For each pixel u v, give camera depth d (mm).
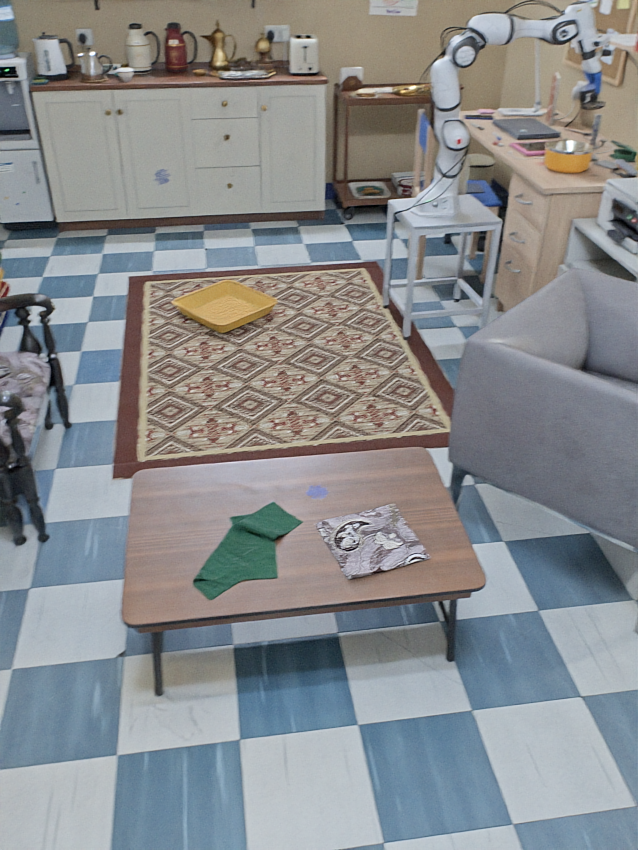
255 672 2077
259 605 1839
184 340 3631
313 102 4565
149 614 1815
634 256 2891
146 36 4636
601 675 2073
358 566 1940
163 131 4537
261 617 1875
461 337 3672
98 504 2651
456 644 2158
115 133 4498
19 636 2180
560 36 3034
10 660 2107
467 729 1937
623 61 3620
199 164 4666
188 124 4528
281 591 1876
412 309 3921
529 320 2251
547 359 2059
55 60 4359
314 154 4738
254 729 1935
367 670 2084
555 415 2028
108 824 1735
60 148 4509
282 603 1844
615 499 2021
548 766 1855
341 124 5089
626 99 3645
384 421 3074
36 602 2281
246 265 4385
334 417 3096
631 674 2076
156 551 1990
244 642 2161
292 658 2116
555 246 3321
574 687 2041
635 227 2884
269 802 1779
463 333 3706
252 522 2053
